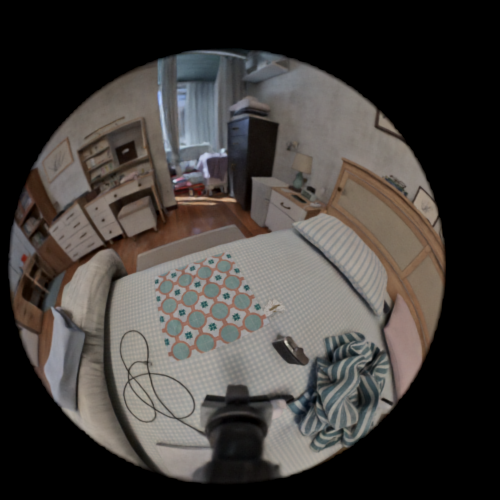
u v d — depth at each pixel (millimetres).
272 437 120
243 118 766
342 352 221
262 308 391
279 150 1059
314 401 164
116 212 1177
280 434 123
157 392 216
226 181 1970
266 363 284
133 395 189
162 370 264
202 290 427
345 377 135
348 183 491
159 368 266
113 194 924
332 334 310
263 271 479
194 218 1650
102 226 1099
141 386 216
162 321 358
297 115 540
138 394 196
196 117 1382
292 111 539
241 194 1614
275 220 1201
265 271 479
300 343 311
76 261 1212
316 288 426
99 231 1172
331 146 515
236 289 433
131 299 398
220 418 57
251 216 1621
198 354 303
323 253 541
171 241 1371
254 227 1513
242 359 297
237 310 388
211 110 1307
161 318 364
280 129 838
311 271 475
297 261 509
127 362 257
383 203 306
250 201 1663
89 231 1011
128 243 1393
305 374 247
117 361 249
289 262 504
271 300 405
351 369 142
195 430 144
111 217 1100
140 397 190
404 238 225
